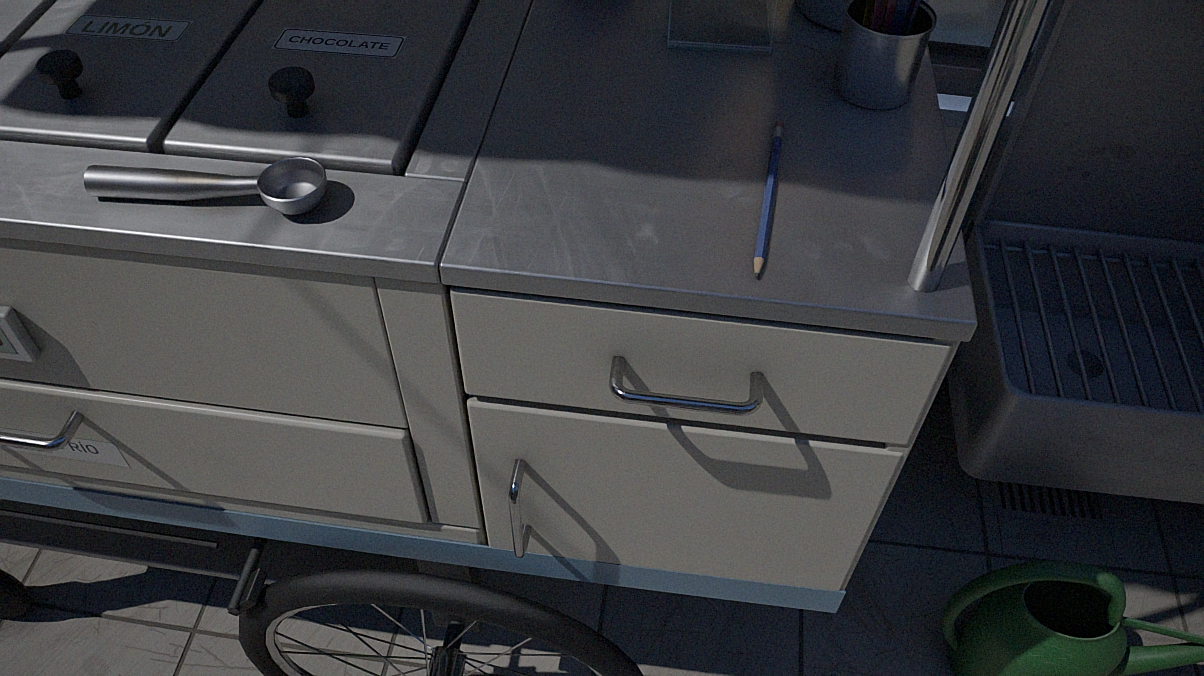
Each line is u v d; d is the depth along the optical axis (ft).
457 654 3.698
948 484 5.289
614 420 2.445
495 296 2.143
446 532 3.028
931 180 2.303
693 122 2.436
